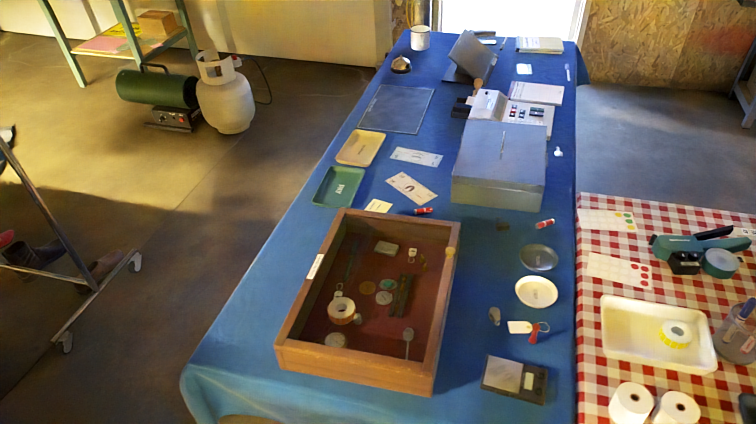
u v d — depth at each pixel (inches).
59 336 74.08
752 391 37.89
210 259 90.43
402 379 37.18
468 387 38.63
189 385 41.28
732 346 40.68
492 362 39.37
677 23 122.10
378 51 143.12
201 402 41.39
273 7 142.85
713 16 119.21
